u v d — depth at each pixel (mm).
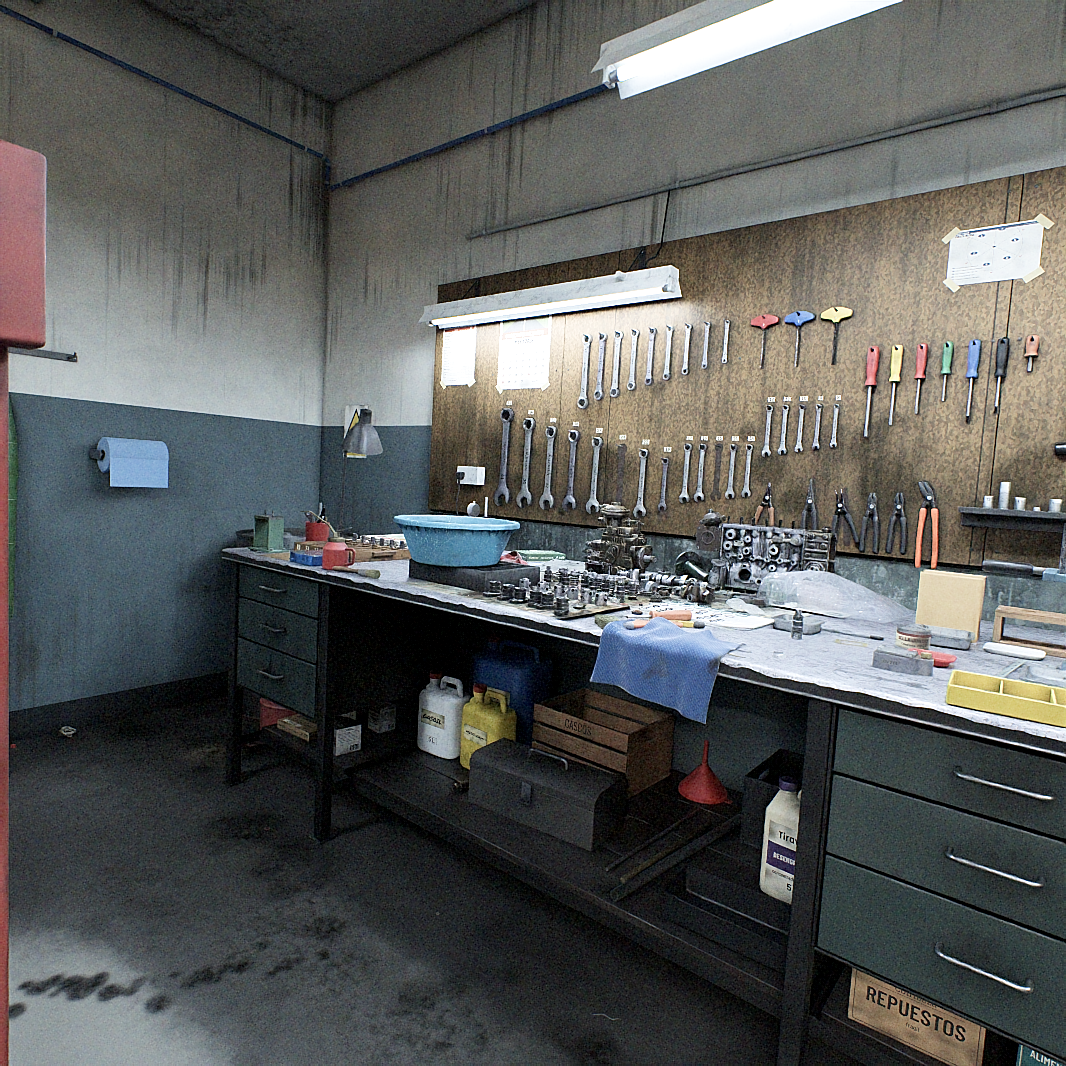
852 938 1212
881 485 2053
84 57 2862
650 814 2144
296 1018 1525
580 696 2659
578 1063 1449
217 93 3289
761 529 2128
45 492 2895
